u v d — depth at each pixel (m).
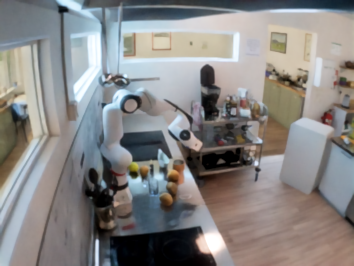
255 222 2.487
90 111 1.662
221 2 1.051
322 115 3.817
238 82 3.217
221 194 2.969
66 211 0.807
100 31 2.465
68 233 0.775
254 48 3.063
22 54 0.719
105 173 1.280
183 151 3.455
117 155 1.332
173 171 1.750
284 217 2.527
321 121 3.865
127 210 1.449
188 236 1.261
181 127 1.522
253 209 2.690
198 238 1.247
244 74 3.188
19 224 0.435
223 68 3.090
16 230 0.417
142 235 1.256
